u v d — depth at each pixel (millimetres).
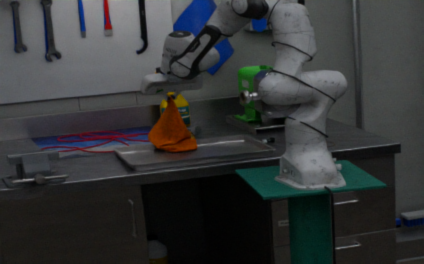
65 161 3228
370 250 3367
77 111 3695
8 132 3619
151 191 3879
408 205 4269
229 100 3858
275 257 3257
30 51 3577
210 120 3827
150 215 3905
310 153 2782
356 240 3338
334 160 2839
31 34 3562
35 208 2957
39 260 3003
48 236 2993
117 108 3726
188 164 3086
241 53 3846
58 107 3676
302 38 2729
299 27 2726
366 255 3367
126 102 3754
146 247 3103
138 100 3766
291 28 2726
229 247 3677
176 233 3960
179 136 3302
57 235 3001
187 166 3078
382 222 3352
